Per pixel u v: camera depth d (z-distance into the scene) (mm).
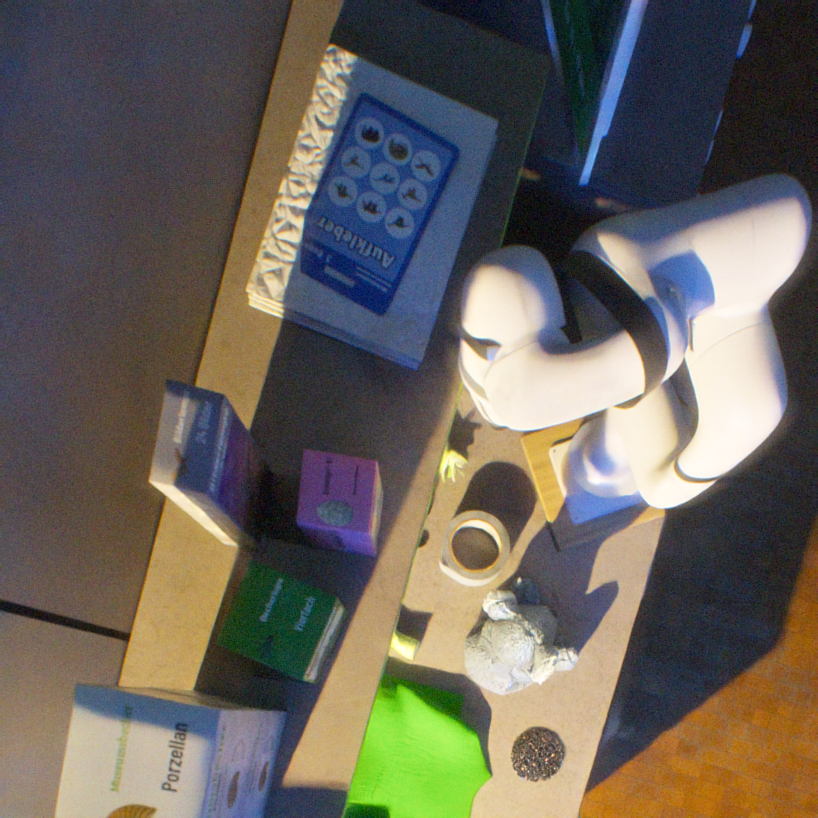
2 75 322
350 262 583
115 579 556
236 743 466
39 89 345
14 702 467
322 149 575
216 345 591
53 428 428
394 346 594
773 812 2094
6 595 428
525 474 1049
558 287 525
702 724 2047
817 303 1980
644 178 1051
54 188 373
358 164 577
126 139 420
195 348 581
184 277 532
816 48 1920
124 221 440
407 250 587
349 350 603
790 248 498
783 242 494
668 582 2000
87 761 411
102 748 411
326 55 569
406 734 1047
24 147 346
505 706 1075
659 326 481
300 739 626
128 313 472
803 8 1908
